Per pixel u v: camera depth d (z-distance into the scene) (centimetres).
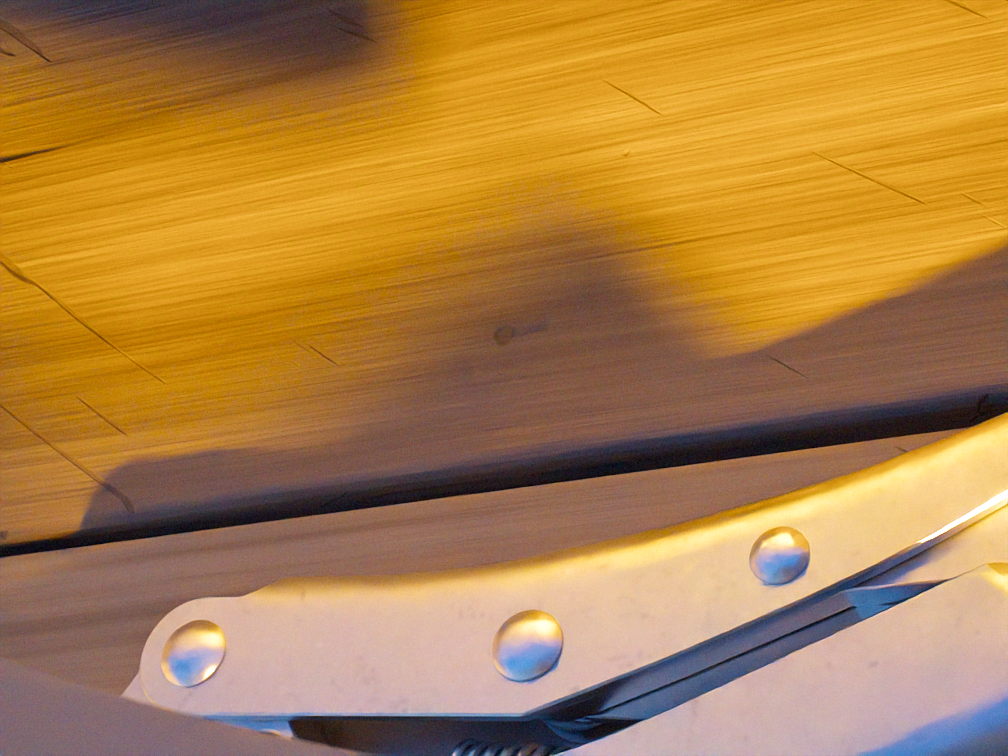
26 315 37.3
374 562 32.5
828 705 26.7
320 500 33.7
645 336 32.3
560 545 31.4
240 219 36.4
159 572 34.0
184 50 38.6
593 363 32.5
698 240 32.7
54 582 34.7
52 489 35.5
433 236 34.7
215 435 34.7
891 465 27.9
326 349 34.5
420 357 33.8
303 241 35.7
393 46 36.7
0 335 37.4
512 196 34.4
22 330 37.2
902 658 26.6
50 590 34.7
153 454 35.0
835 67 33.1
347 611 29.8
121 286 36.8
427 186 35.1
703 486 31.0
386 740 30.3
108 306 36.7
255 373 34.9
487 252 34.1
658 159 33.6
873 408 30.5
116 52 39.2
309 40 37.5
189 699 30.1
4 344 37.2
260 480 33.9
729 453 31.6
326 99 36.8
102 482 35.1
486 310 33.7
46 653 34.2
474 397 33.1
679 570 28.3
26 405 36.5
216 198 36.8
